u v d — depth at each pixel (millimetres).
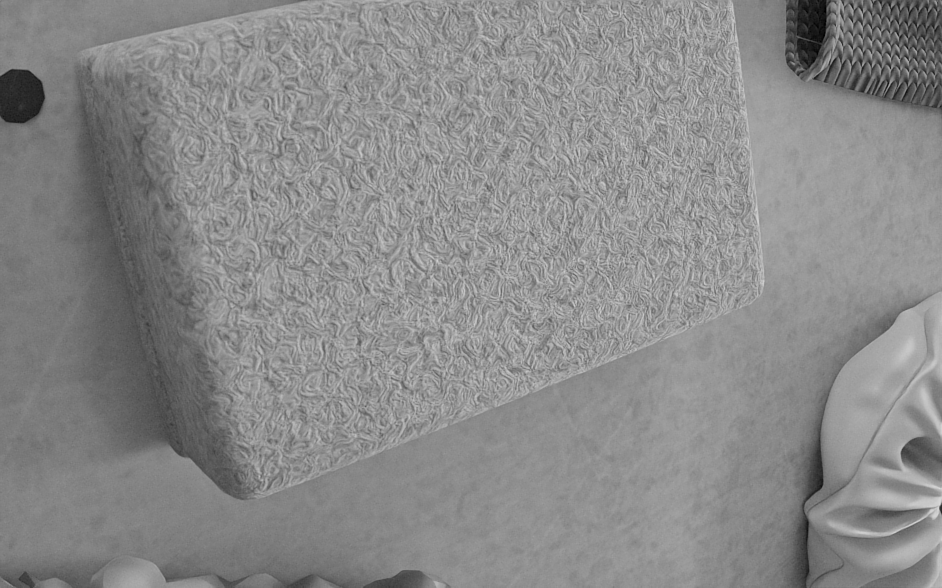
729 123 196
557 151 178
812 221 261
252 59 149
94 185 173
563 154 178
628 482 244
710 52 191
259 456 160
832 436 264
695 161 193
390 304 167
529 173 175
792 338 264
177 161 146
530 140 175
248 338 156
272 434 160
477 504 224
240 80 149
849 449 260
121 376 181
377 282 165
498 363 179
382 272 165
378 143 161
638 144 186
